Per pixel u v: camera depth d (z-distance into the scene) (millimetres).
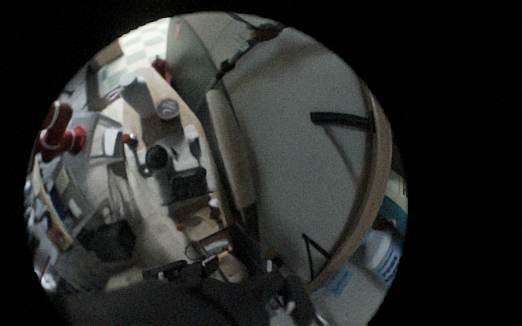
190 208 625
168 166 492
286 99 174
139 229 1482
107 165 966
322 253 265
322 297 157
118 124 611
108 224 1239
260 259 1018
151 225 1530
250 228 931
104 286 1328
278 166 348
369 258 50
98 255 953
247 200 518
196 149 502
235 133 367
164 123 399
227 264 1004
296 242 410
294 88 132
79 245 1075
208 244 817
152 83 275
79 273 1194
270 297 74
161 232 1637
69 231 747
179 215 611
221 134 354
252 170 519
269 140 322
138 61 408
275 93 186
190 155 506
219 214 711
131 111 310
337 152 136
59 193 451
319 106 113
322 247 267
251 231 941
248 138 418
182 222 628
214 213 695
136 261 1694
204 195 621
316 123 148
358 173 102
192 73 420
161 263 1910
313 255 320
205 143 504
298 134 212
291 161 284
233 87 292
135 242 1445
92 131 331
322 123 134
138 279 1533
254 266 1429
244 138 443
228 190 1036
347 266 158
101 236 996
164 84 300
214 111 309
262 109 265
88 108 455
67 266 944
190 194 591
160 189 523
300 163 256
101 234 1033
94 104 482
